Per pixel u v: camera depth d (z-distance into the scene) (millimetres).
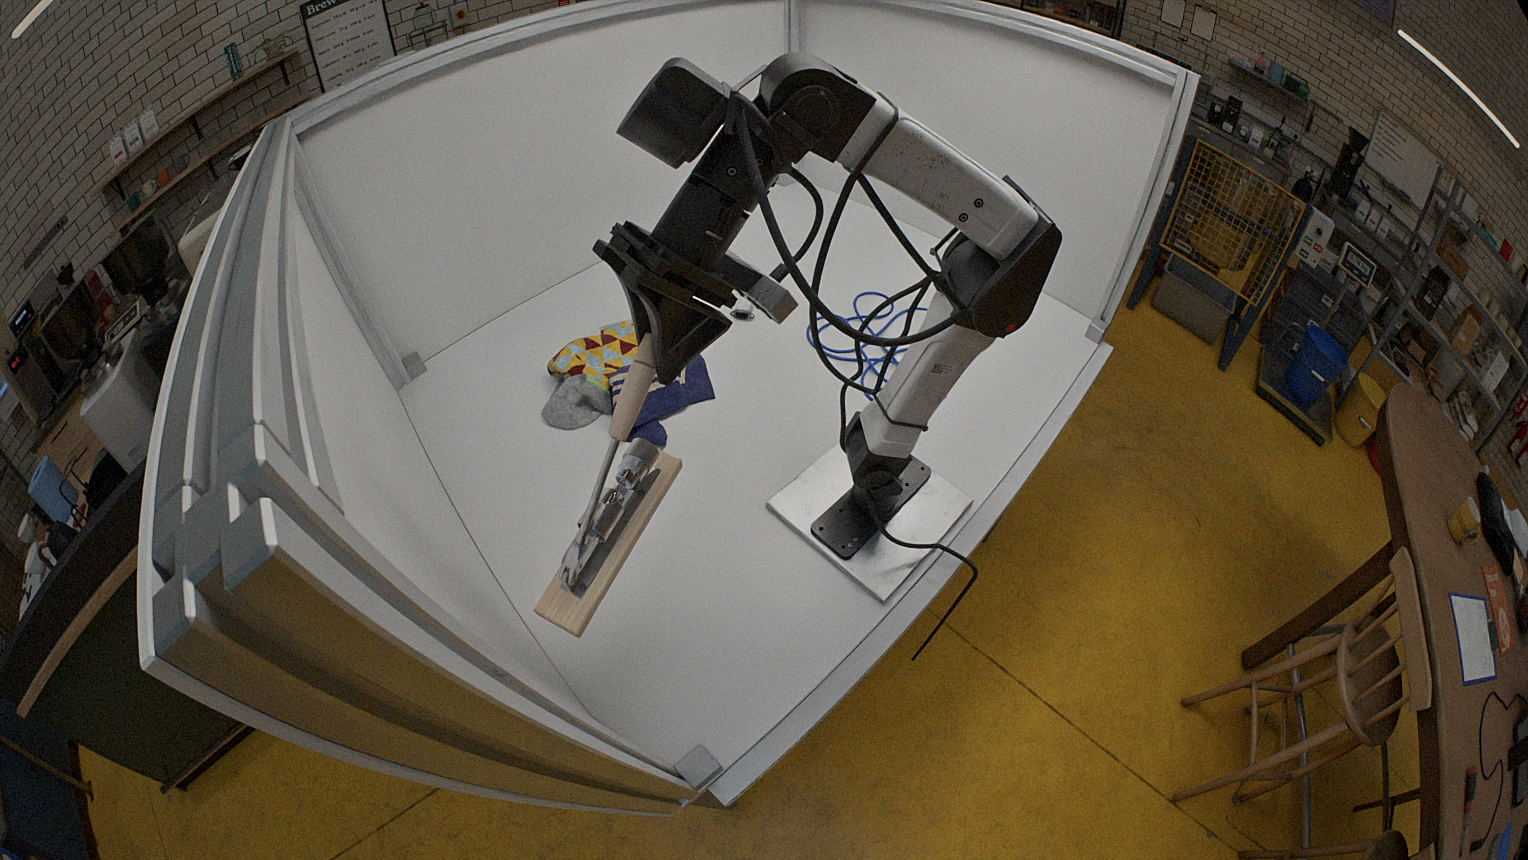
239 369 94
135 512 642
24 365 825
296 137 561
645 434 850
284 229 216
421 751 120
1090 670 1385
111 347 605
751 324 1035
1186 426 2012
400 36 2180
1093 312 1037
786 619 659
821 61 329
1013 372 939
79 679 492
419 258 879
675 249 374
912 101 1069
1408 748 742
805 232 1266
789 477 802
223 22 1246
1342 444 1882
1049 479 1865
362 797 1117
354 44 1992
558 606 435
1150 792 1090
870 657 625
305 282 431
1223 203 1811
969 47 883
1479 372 983
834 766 1280
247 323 107
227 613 65
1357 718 526
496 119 829
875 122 328
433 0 2168
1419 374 1550
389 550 268
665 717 578
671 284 366
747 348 989
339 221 715
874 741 1319
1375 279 2528
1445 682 292
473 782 151
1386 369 2342
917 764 1266
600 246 385
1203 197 2068
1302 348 1864
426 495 556
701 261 383
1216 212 1980
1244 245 1954
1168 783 1093
